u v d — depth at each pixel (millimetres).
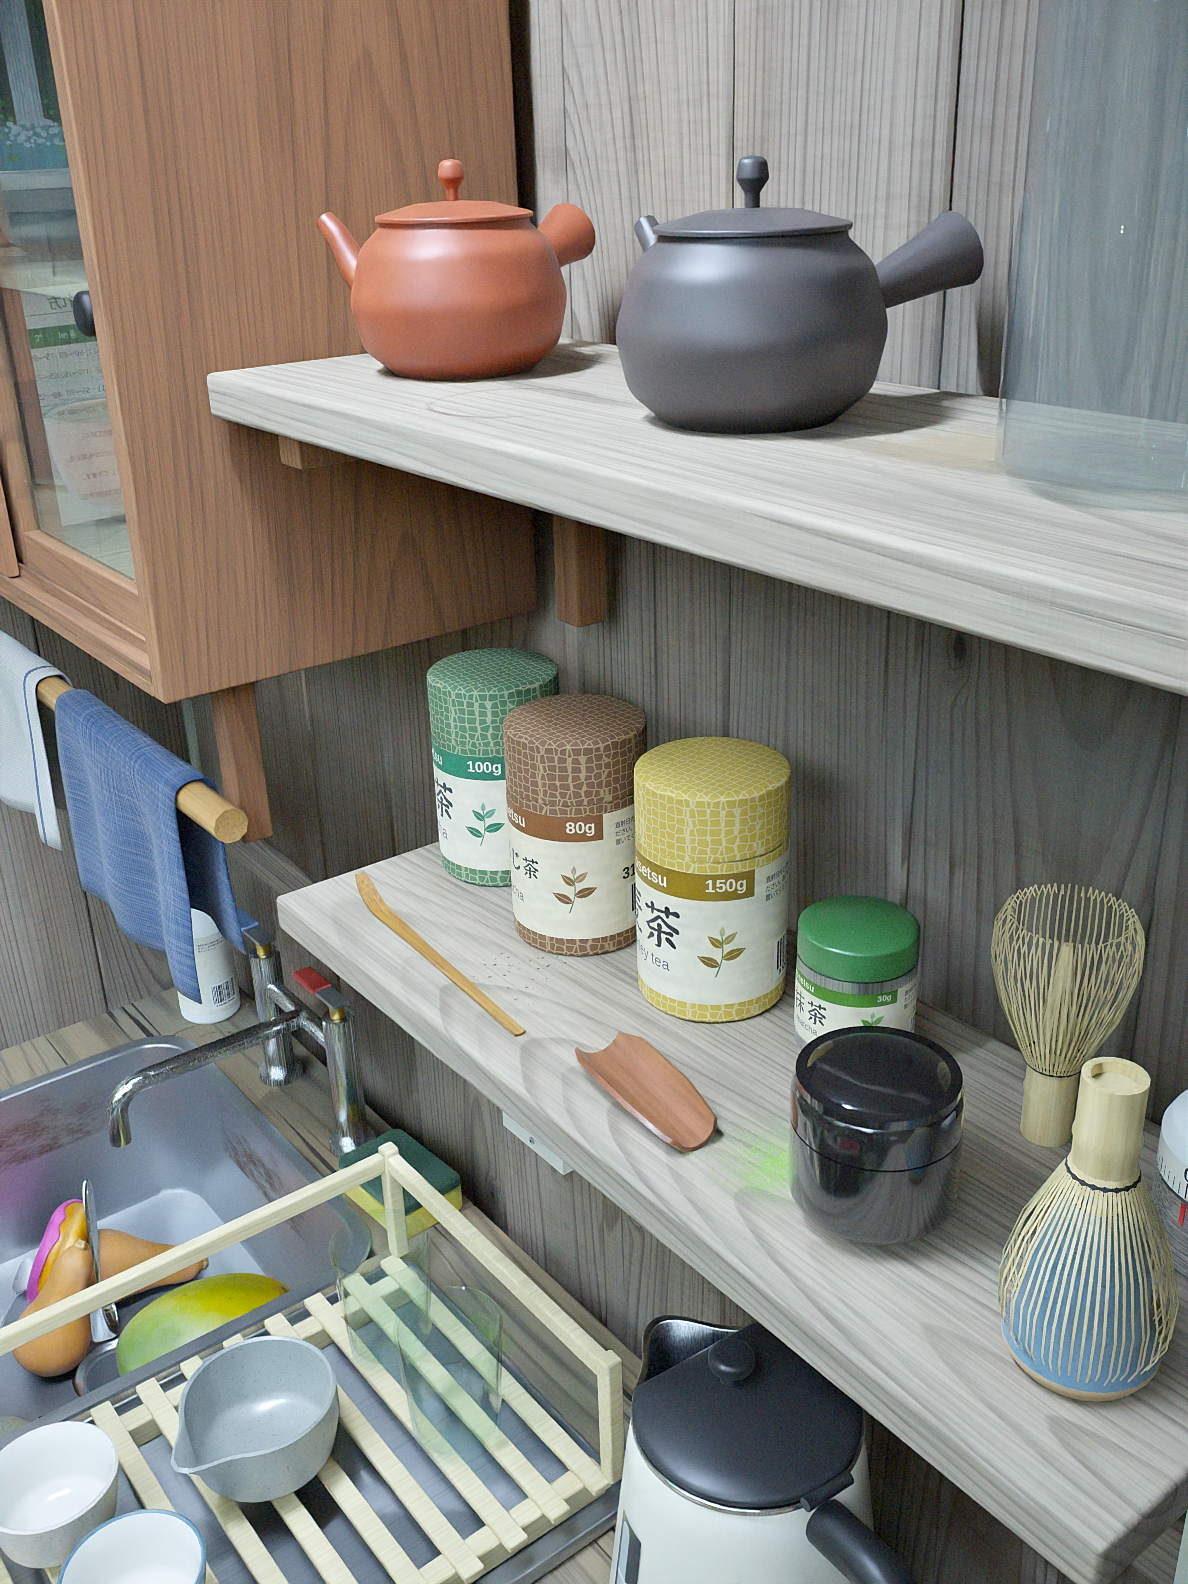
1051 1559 474
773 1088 680
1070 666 642
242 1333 1105
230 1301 1181
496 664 856
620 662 907
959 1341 536
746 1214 602
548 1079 692
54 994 1517
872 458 507
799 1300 557
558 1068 699
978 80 600
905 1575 679
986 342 632
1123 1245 487
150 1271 993
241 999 1536
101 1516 882
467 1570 883
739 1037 718
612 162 789
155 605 774
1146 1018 661
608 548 885
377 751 1212
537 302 683
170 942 953
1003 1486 483
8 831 1434
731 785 689
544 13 799
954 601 398
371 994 792
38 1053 1456
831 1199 569
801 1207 585
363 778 1247
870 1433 921
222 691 846
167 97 700
